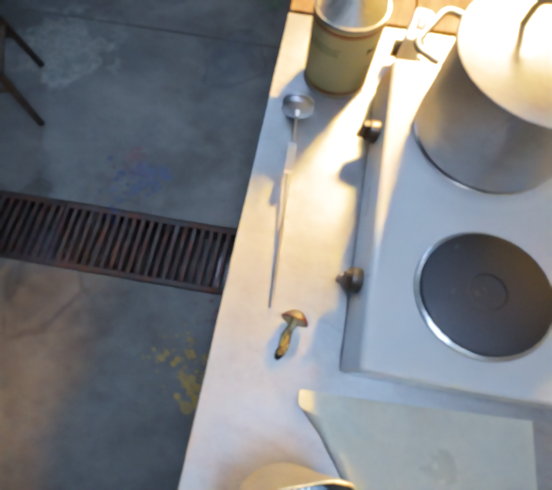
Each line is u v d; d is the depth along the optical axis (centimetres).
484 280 51.7
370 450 51.8
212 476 50.9
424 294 50.7
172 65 184.8
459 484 51.2
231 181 165.8
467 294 50.8
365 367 48.6
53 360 141.0
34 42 187.3
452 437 53.0
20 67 182.4
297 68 72.5
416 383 50.3
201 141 171.8
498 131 45.9
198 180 165.6
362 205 61.8
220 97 179.6
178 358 142.2
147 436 133.8
